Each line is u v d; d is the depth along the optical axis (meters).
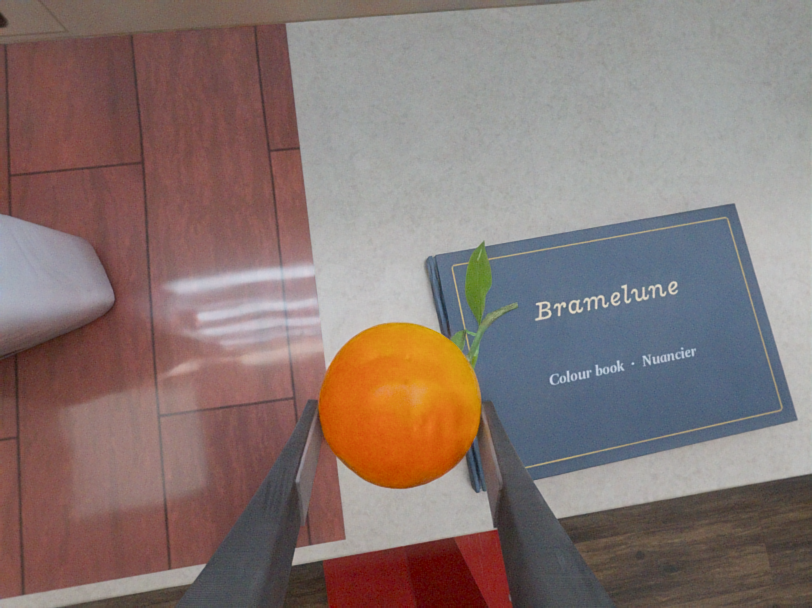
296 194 0.355
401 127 0.370
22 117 0.348
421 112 0.373
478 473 0.333
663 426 0.339
